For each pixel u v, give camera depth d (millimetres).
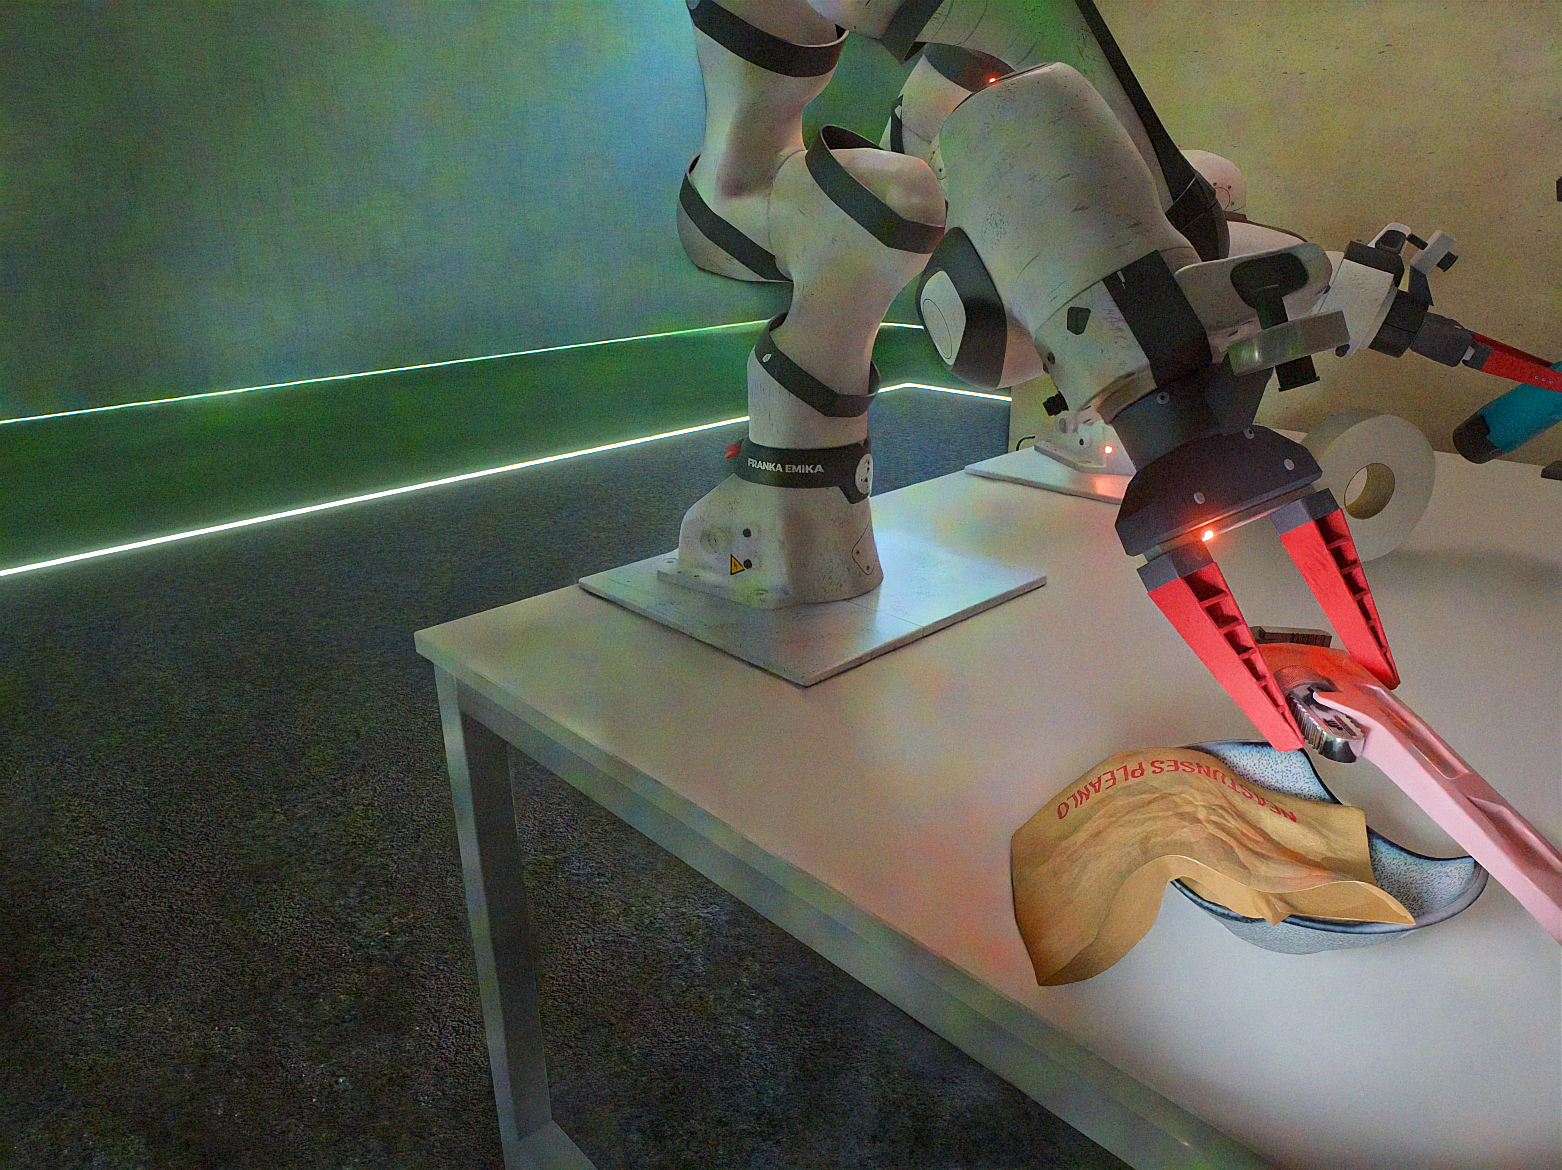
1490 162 1450
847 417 959
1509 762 713
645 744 765
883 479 4507
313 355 7252
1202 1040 491
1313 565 538
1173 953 546
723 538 1008
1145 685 834
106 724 2564
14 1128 1448
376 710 2599
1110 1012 509
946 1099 1455
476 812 1003
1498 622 933
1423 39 1472
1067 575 1069
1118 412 536
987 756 737
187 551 3815
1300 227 1645
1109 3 1776
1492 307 1489
